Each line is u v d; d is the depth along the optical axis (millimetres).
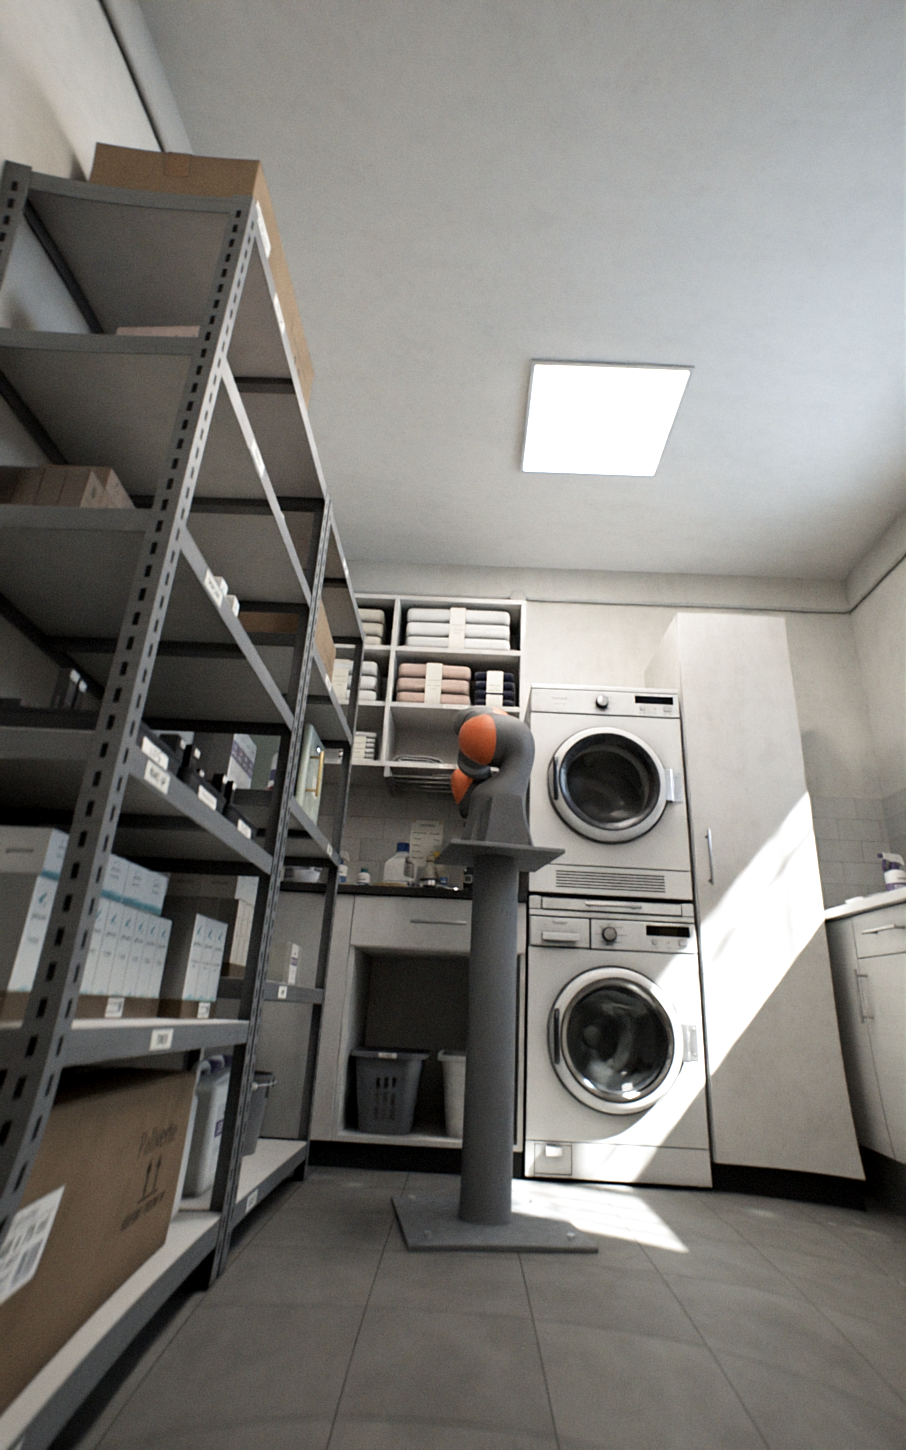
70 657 1564
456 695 3351
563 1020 2490
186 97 2010
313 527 2102
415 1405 1081
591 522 3573
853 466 3125
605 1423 1093
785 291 2398
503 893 2099
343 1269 1497
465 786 2986
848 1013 2587
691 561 3833
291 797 1843
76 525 1075
